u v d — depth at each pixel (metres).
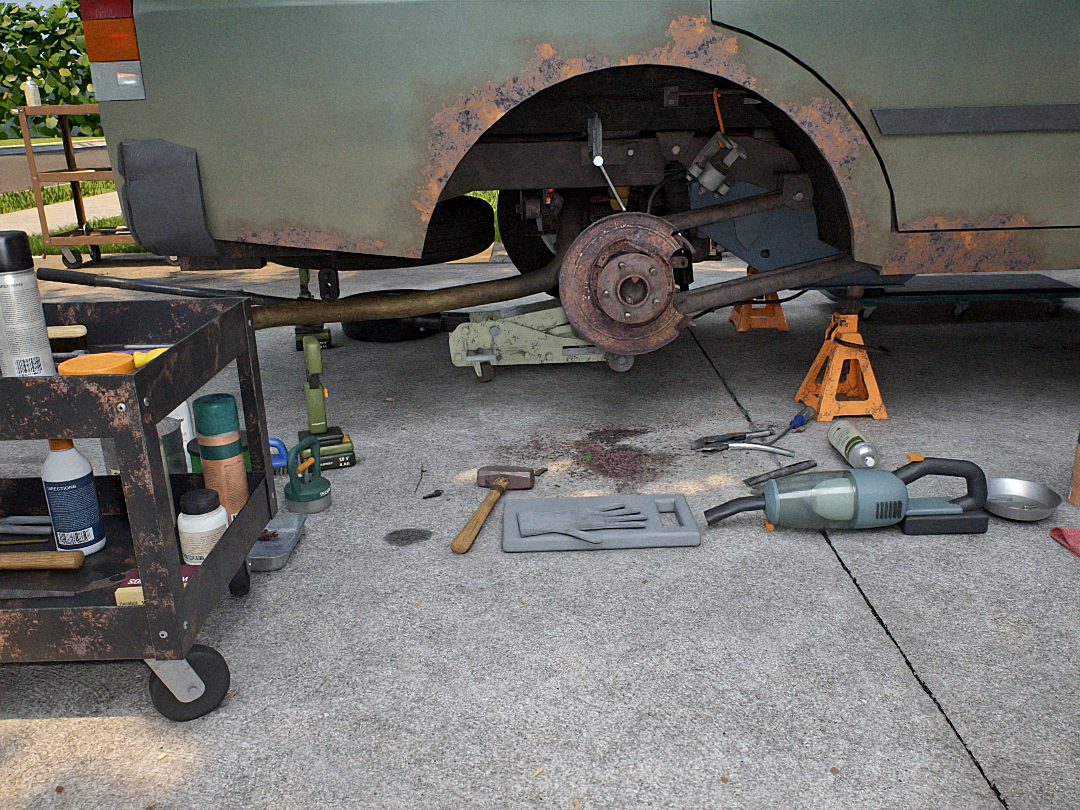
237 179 1.723
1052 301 3.178
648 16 1.625
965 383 2.499
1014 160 1.714
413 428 2.272
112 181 11.306
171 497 1.435
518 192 3.253
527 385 2.596
